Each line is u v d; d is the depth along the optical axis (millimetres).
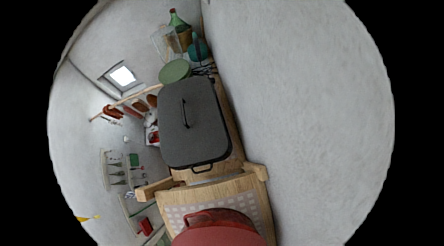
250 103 252
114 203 529
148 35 543
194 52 531
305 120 98
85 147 435
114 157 823
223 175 535
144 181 1220
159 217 1108
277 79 129
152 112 1364
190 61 614
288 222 137
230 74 350
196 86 380
